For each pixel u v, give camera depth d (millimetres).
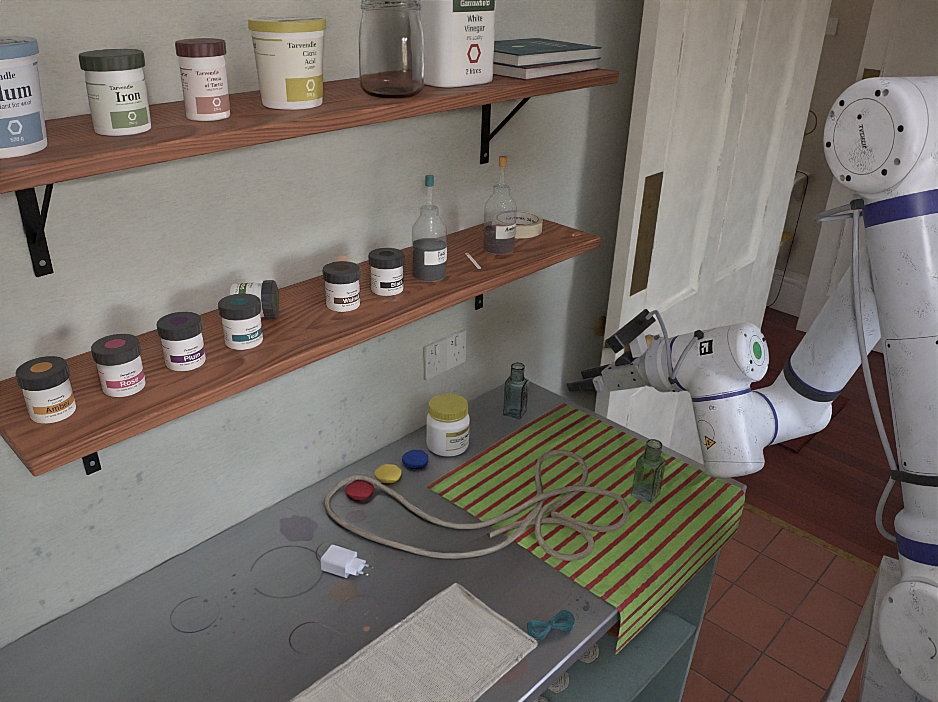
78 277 991
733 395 1266
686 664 1739
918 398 882
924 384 874
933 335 861
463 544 1319
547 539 1335
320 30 934
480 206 1526
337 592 1212
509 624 1152
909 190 857
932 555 880
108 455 1114
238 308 1023
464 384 1696
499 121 1478
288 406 1341
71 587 1143
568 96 1606
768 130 2030
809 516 2789
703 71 1671
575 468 1517
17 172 704
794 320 4272
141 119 830
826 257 3915
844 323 1164
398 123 1297
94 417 895
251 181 1131
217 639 1120
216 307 1163
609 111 1734
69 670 1058
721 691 2114
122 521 1171
